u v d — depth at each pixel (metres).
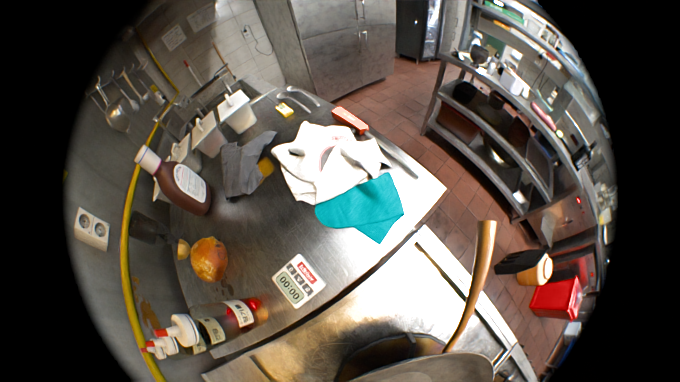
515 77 0.313
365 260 0.243
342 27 0.878
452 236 0.981
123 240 0.121
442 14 1.095
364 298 0.310
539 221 0.617
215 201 0.335
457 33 1.472
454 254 0.927
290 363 0.247
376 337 0.266
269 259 0.262
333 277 0.238
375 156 0.298
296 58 1.100
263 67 1.347
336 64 1.202
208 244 0.240
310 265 0.243
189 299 0.233
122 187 0.172
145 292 0.135
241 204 0.318
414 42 1.717
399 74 1.937
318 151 0.308
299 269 0.231
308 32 0.795
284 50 1.110
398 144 1.359
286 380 0.219
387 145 0.327
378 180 0.268
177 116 0.745
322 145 0.310
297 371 0.235
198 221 0.320
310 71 1.129
